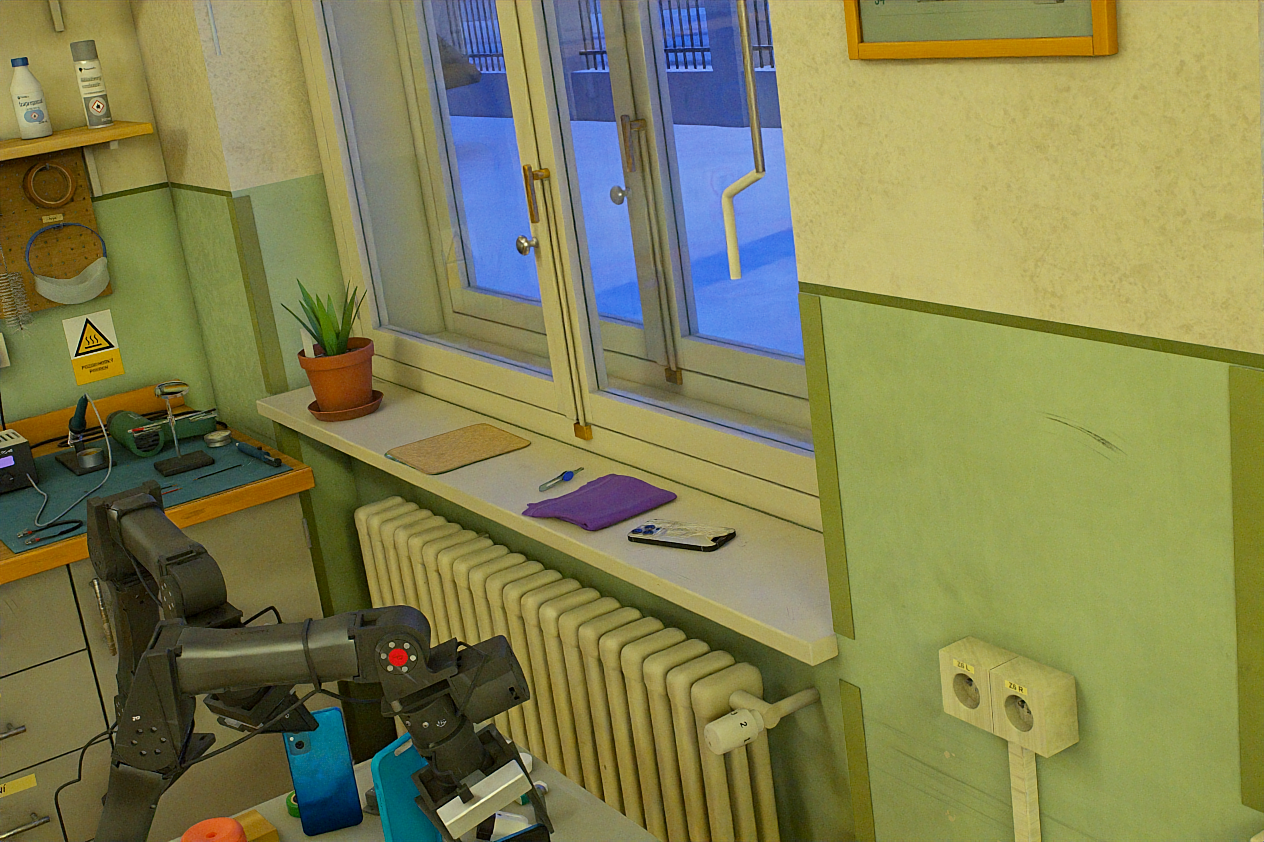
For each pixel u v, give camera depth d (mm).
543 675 2692
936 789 1863
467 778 1635
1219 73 1297
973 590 1716
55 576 2930
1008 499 1633
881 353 1737
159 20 3379
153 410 3655
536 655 2682
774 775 2423
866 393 1776
